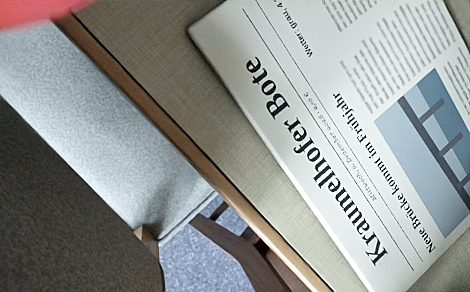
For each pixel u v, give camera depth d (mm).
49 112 473
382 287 323
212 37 264
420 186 328
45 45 468
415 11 314
